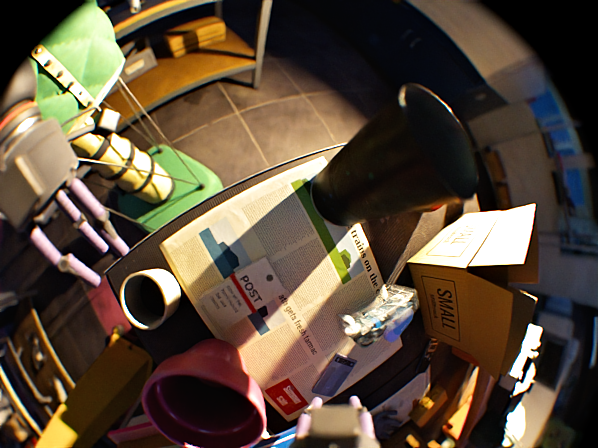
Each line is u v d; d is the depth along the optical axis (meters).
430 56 0.459
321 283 0.289
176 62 0.518
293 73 0.884
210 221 0.248
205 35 0.431
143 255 0.235
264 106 0.906
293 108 0.938
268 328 0.284
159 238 0.237
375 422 0.357
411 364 0.361
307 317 0.293
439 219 0.324
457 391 0.466
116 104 0.496
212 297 0.238
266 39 0.769
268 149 0.959
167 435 0.148
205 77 0.599
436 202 0.109
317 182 0.237
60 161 0.052
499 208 1.281
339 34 0.833
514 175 0.994
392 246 0.306
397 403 0.376
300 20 0.737
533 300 0.170
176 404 0.194
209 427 0.196
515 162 0.878
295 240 0.273
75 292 0.816
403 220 0.304
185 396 0.217
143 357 0.832
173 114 0.802
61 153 0.050
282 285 0.253
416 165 0.089
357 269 0.297
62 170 0.056
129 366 0.715
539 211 0.803
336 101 0.974
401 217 0.303
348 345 0.315
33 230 0.055
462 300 0.215
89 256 0.821
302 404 0.317
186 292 0.255
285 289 0.261
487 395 0.269
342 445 0.075
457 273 0.207
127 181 0.443
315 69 0.900
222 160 0.923
